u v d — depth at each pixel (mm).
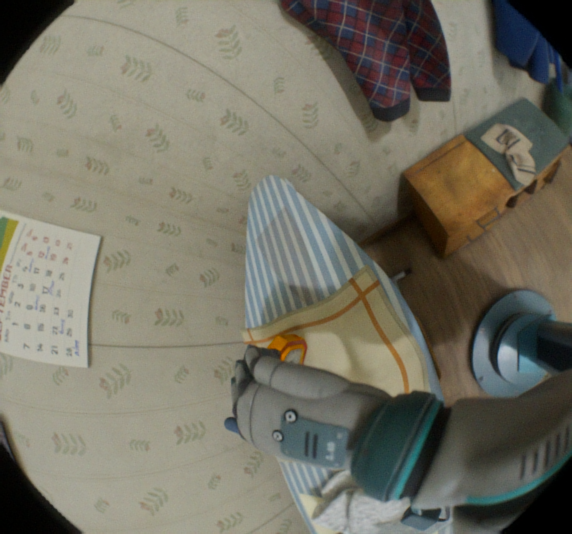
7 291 102
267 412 100
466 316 737
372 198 789
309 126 443
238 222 701
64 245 247
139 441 206
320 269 341
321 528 181
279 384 108
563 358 167
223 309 539
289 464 289
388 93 301
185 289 476
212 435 319
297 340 300
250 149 462
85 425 144
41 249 195
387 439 56
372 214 901
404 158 611
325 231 348
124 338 300
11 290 112
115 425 191
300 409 94
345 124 456
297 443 85
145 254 425
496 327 591
